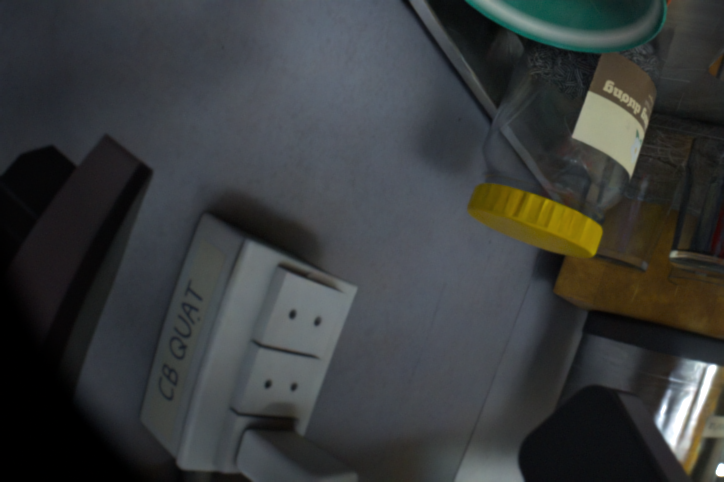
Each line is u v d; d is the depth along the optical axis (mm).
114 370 136
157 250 170
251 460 150
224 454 148
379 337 334
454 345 444
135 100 161
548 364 738
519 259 559
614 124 309
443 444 445
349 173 293
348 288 243
